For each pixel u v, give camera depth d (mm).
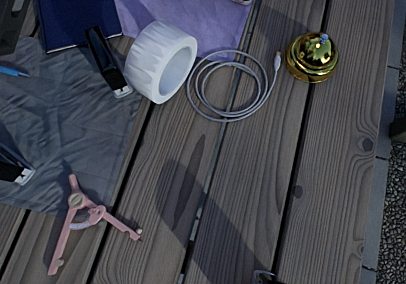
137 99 449
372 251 1106
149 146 430
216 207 406
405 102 1274
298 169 421
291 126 438
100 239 397
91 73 461
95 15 477
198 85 457
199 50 472
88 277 388
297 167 424
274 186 414
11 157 424
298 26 486
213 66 466
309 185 414
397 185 1175
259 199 409
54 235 395
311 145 430
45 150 427
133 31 482
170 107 446
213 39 478
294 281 380
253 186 414
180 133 435
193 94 452
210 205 407
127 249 391
